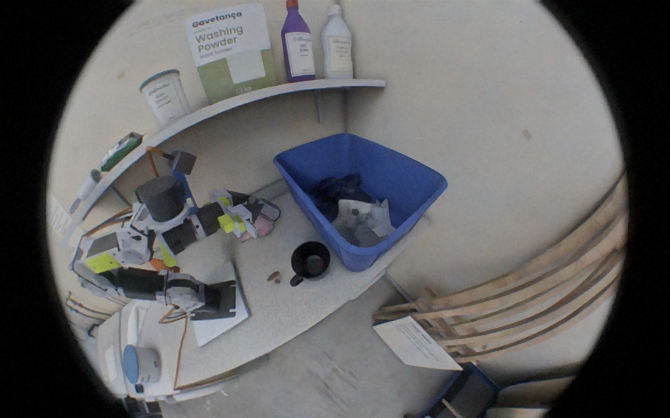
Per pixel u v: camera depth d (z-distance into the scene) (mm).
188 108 208
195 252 487
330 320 989
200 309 262
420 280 789
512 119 167
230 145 441
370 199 642
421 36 207
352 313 1019
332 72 358
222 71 191
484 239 358
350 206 575
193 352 221
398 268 962
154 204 109
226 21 114
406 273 898
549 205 148
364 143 578
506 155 218
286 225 576
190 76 216
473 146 286
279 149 582
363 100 516
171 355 183
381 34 276
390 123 482
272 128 505
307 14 258
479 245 382
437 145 379
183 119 168
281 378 657
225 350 253
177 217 145
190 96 254
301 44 247
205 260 462
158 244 397
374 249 231
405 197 525
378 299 1080
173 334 239
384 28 254
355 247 236
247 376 627
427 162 441
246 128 442
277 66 358
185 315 300
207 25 97
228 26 125
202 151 383
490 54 120
